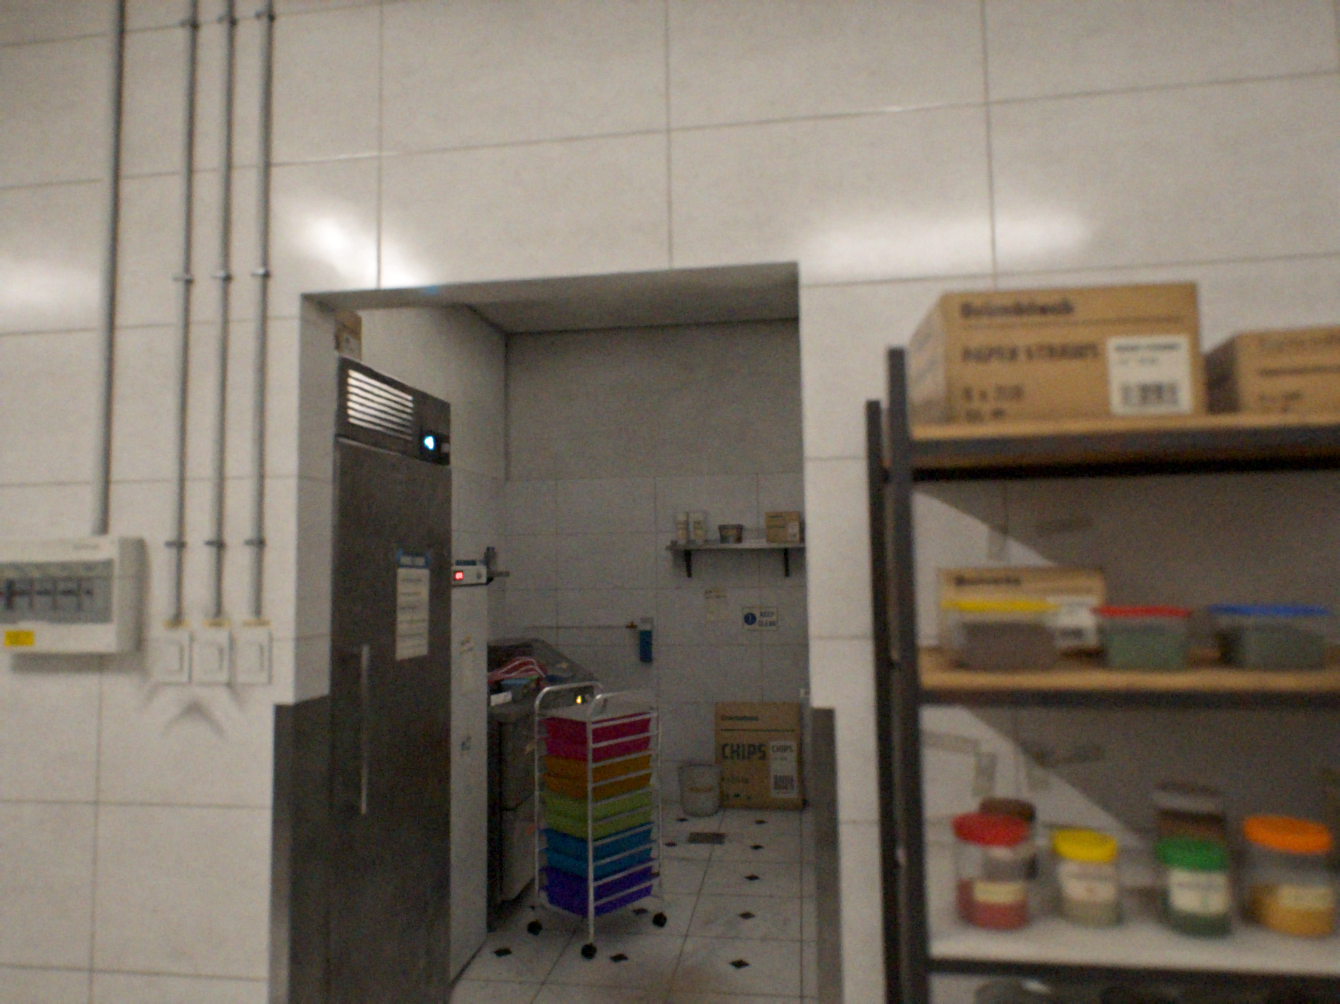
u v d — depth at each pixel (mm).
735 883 4064
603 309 5330
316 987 1958
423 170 1950
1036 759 1676
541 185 1907
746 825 4960
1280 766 1615
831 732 1733
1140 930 1270
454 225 1930
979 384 1357
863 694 1731
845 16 1837
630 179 1879
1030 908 1357
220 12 2054
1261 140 1700
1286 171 1689
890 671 1727
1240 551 1652
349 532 2199
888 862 1664
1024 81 1774
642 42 1898
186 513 1972
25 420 2049
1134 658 1282
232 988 1875
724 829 4892
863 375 1777
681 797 5231
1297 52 1702
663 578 5584
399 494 2481
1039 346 1353
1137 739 1654
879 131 1809
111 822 1943
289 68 2017
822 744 1734
